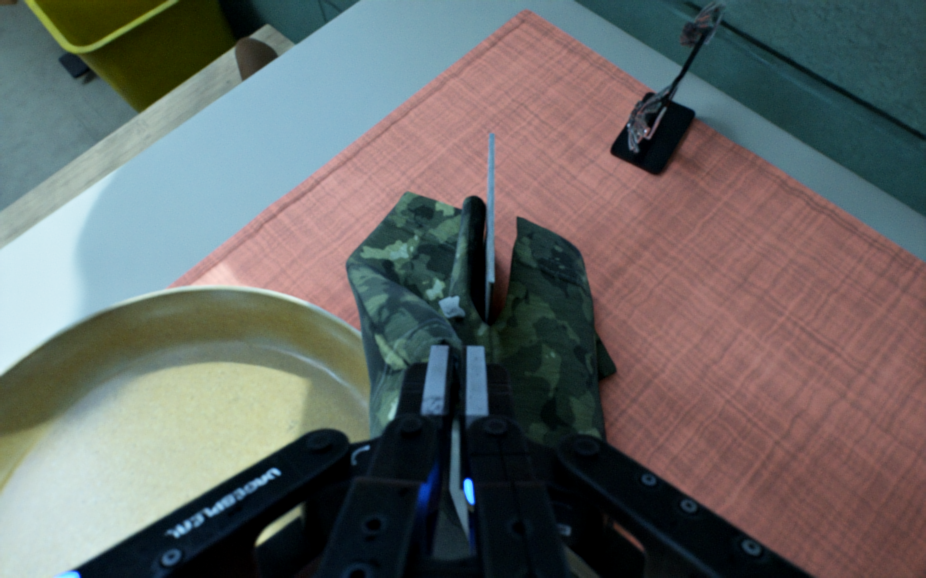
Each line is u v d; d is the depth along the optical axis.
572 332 0.205
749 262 0.254
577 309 0.211
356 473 0.100
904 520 0.205
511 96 0.302
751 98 0.321
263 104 0.311
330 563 0.069
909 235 0.257
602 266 0.256
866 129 0.282
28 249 0.278
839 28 0.258
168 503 0.215
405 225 0.263
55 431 0.230
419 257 0.255
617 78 0.304
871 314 0.240
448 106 0.302
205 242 0.274
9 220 0.633
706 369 0.234
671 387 0.232
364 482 0.084
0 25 1.432
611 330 0.243
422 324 0.158
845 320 0.240
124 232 0.279
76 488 0.220
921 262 0.249
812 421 0.223
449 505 0.182
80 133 1.263
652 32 0.342
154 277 0.267
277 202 0.280
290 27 0.867
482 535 0.074
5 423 0.223
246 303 0.232
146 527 0.081
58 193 0.645
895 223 0.260
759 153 0.280
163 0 1.112
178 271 0.268
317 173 0.287
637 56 0.312
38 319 0.261
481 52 0.317
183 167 0.295
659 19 0.331
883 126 0.275
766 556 0.076
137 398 0.234
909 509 0.207
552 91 0.302
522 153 0.286
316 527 0.100
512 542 0.072
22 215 0.635
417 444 0.101
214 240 0.275
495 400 0.125
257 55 0.654
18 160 1.239
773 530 0.207
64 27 0.974
